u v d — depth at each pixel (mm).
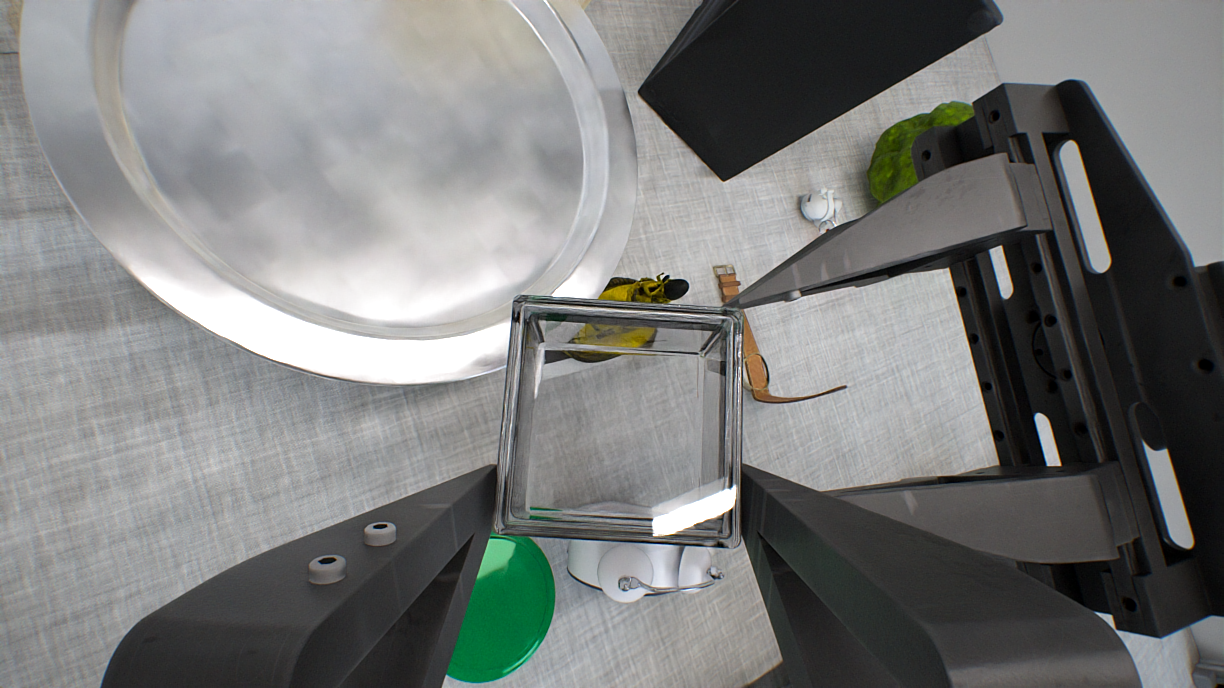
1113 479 166
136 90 259
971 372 695
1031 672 65
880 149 636
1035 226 174
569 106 368
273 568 85
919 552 88
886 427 606
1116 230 181
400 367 278
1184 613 167
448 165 322
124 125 253
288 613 73
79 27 241
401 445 380
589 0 461
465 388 406
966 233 161
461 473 394
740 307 165
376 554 90
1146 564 167
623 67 526
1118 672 65
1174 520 820
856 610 85
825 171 634
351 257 289
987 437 686
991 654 66
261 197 275
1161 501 827
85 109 237
